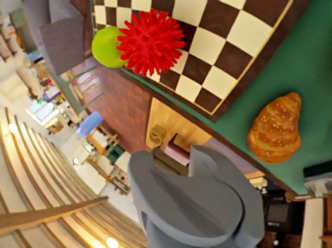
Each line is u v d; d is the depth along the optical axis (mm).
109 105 2518
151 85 242
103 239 1579
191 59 143
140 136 2717
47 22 628
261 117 130
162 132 1796
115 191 4832
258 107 145
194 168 128
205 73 147
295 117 95
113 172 5158
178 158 1650
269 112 118
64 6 536
